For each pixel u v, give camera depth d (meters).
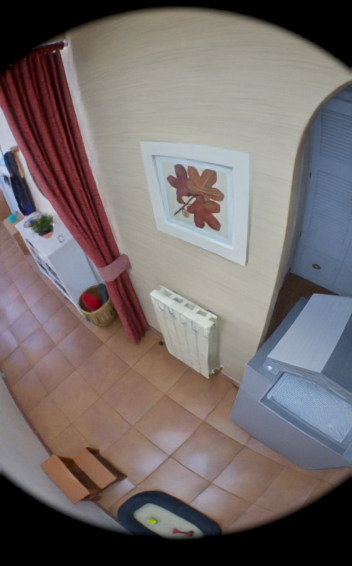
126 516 0.946
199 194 0.889
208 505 1.098
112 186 1.260
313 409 0.887
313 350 0.638
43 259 2.329
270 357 0.714
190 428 1.624
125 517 0.933
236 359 1.555
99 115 0.945
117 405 1.814
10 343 2.338
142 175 1.045
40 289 2.941
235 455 1.402
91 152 1.182
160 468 1.386
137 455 1.477
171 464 1.407
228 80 0.517
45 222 1.994
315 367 0.579
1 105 0.664
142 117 0.813
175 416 1.712
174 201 1.004
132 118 0.846
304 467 1.030
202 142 0.737
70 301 2.696
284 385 1.016
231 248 0.941
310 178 1.796
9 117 0.713
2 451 0.826
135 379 1.986
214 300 1.291
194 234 1.033
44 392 1.902
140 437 1.595
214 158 0.721
